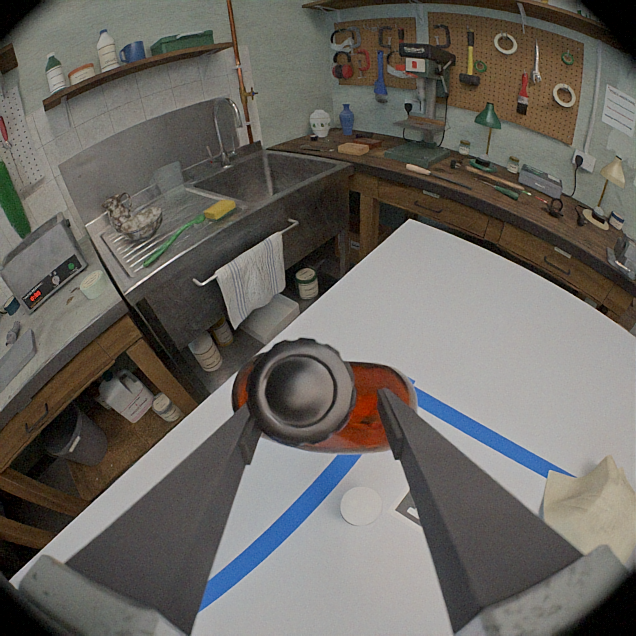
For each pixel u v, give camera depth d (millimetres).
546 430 364
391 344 536
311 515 342
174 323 820
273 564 291
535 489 301
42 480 996
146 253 773
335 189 1101
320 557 297
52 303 663
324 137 1486
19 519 753
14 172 531
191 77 892
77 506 723
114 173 898
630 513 141
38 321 612
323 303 625
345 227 1287
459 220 976
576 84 539
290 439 73
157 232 859
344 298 630
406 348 526
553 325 514
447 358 500
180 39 647
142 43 576
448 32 778
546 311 545
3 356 496
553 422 370
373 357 520
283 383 77
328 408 75
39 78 410
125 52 565
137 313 1312
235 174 1271
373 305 608
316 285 1531
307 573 280
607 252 597
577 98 583
